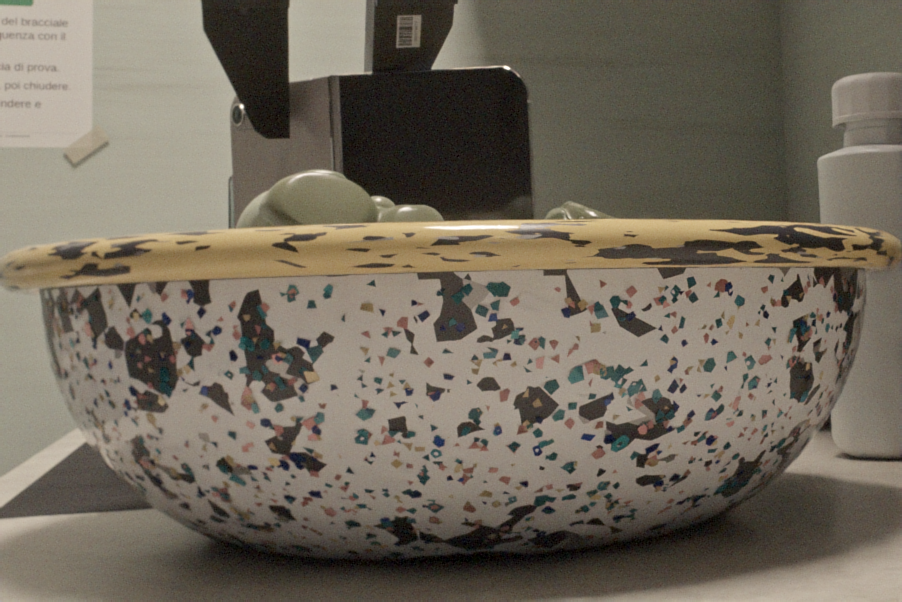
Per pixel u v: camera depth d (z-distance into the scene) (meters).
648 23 1.299
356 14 1.214
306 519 0.307
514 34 1.257
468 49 1.242
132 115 1.148
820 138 1.250
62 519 0.416
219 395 0.294
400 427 0.288
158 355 0.298
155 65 1.157
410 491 0.297
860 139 0.525
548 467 0.298
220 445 0.299
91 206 1.132
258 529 0.317
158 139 1.153
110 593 0.297
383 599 0.282
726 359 0.310
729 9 1.326
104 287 0.308
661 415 0.303
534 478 0.299
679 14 1.309
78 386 0.325
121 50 1.150
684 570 0.304
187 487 0.314
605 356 0.293
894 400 0.504
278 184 0.320
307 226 0.278
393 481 0.295
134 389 0.305
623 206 1.274
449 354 0.284
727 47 1.321
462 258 0.274
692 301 0.302
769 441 0.335
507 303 0.286
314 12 1.203
